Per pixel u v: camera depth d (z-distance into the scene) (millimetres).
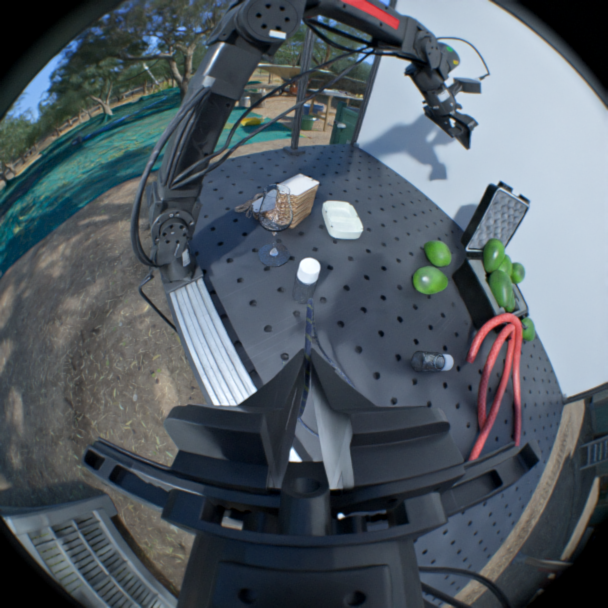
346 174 588
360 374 309
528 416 282
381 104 529
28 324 888
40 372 775
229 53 92
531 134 194
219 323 300
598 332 180
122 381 940
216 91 120
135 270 1287
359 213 491
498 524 154
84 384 863
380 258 426
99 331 1040
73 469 567
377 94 509
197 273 327
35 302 992
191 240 392
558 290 308
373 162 679
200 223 417
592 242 160
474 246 377
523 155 253
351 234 423
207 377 264
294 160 596
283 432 70
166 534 562
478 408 282
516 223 336
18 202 1761
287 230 430
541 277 356
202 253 380
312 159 614
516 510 160
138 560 341
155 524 579
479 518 176
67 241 1346
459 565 118
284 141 2529
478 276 362
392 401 305
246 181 508
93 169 2085
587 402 1085
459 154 429
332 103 4978
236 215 438
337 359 317
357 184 565
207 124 151
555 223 258
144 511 604
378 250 437
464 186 476
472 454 236
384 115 553
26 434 493
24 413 564
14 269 1062
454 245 503
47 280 1114
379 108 548
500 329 326
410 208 549
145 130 2918
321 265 396
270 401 71
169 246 239
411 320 365
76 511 287
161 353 1062
